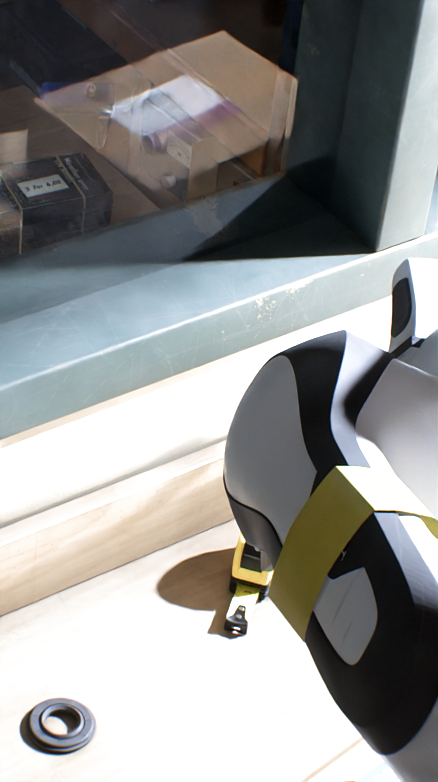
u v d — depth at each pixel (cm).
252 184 146.2
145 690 134.3
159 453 140.9
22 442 131.7
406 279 102.3
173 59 215.9
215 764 130.1
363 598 72.8
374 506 75.3
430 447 84.3
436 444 84.4
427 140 137.1
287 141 145.7
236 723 132.9
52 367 128.3
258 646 138.4
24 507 135.7
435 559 72.7
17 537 134.2
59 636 137.3
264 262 139.1
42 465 134.2
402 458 83.7
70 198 177.1
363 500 75.6
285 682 136.1
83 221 178.3
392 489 77.2
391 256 142.2
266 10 225.7
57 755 129.4
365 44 134.7
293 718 133.8
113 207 185.9
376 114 136.1
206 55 217.0
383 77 134.2
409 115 134.5
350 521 75.6
